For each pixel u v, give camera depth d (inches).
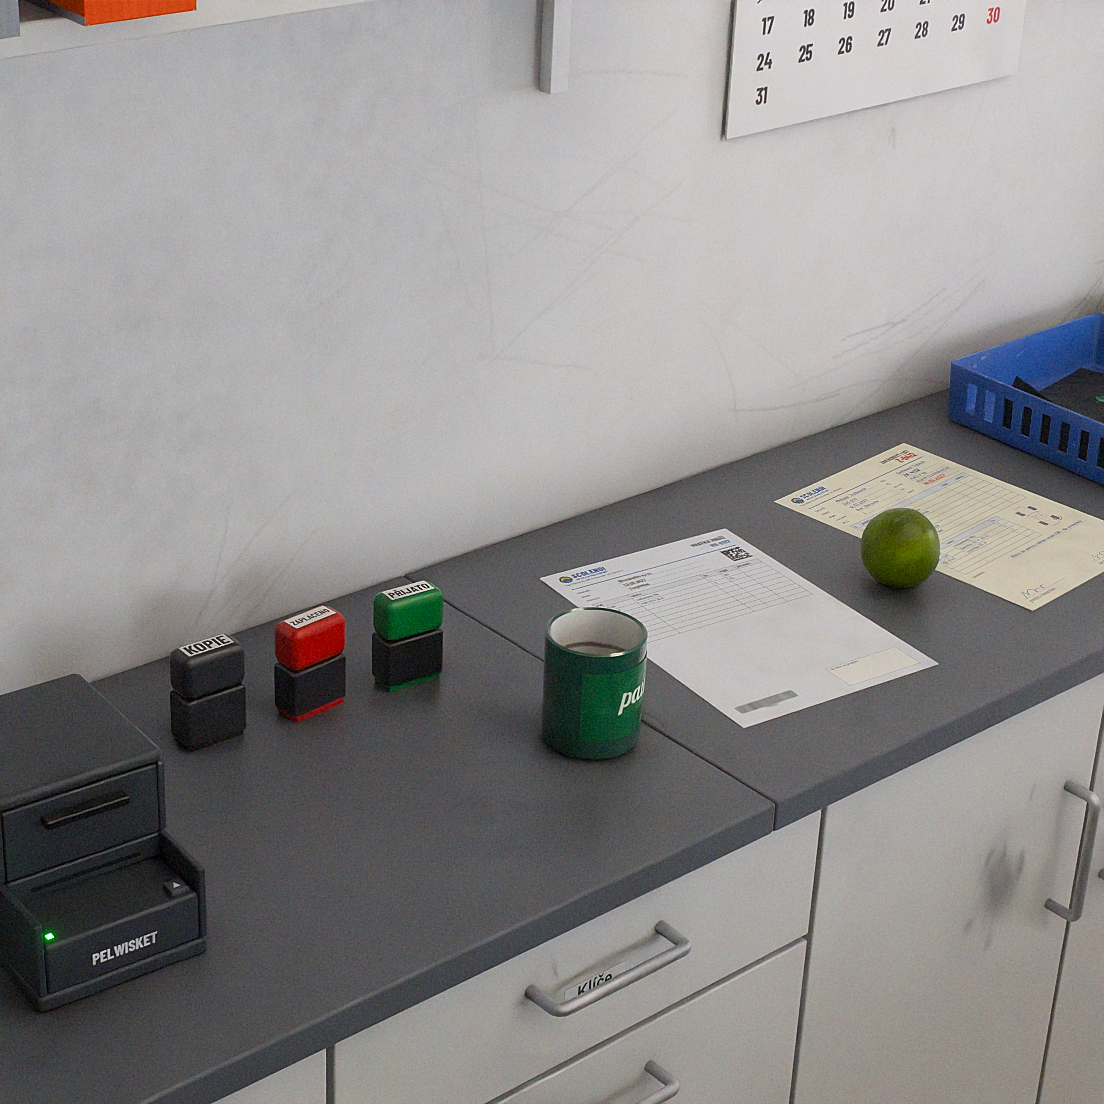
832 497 89.52
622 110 81.41
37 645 73.23
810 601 81.80
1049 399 92.50
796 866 72.83
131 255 70.16
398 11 73.39
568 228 81.79
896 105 91.07
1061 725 80.48
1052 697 79.37
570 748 71.67
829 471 91.68
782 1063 76.60
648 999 70.20
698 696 75.62
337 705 74.18
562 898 65.30
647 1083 71.82
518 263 80.83
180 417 73.63
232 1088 58.89
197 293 72.29
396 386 79.19
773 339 91.39
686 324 87.72
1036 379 100.02
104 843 61.52
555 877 66.20
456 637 78.47
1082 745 81.96
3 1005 60.08
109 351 70.92
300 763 71.02
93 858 61.49
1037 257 101.07
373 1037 62.41
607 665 70.19
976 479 91.52
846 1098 80.20
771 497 89.32
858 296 93.90
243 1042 59.16
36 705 63.21
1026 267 100.81
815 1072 78.20
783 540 86.05
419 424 80.55
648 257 85.01
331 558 80.15
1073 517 88.79
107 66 67.22
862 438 94.68
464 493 83.25
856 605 81.70
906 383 98.19
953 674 77.60
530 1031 66.90
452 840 67.65
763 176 87.50
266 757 71.25
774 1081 76.68
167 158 69.73
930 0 89.63
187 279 71.84
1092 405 97.86
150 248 70.52
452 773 70.87
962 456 93.49
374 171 75.12
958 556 85.43
